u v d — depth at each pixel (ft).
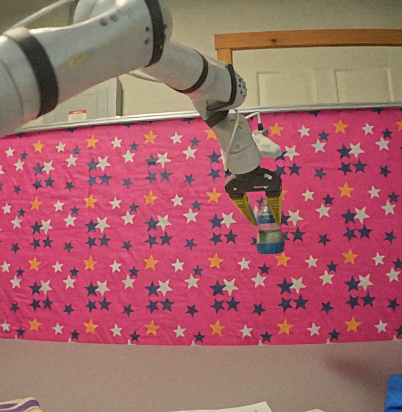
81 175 4.881
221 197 4.630
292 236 4.476
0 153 5.074
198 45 6.720
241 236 4.547
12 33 1.183
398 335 4.191
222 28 6.719
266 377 3.057
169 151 4.777
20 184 4.977
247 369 3.333
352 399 2.404
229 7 6.760
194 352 4.091
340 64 6.435
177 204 4.684
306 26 6.577
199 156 4.723
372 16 6.489
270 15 6.666
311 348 4.075
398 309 4.227
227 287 4.495
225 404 2.455
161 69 1.996
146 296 4.595
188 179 4.705
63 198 4.874
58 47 1.245
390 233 4.342
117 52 1.436
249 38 6.584
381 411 2.142
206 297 4.510
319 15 6.581
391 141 4.464
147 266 4.637
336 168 4.507
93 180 4.853
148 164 4.789
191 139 4.762
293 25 6.602
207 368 3.407
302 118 4.628
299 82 6.473
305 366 3.340
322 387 2.711
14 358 3.680
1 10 7.066
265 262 4.477
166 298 4.564
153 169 4.774
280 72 6.541
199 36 6.741
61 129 4.997
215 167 4.683
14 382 2.860
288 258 4.451
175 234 4.643
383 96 6.306
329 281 4.363
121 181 4.805
